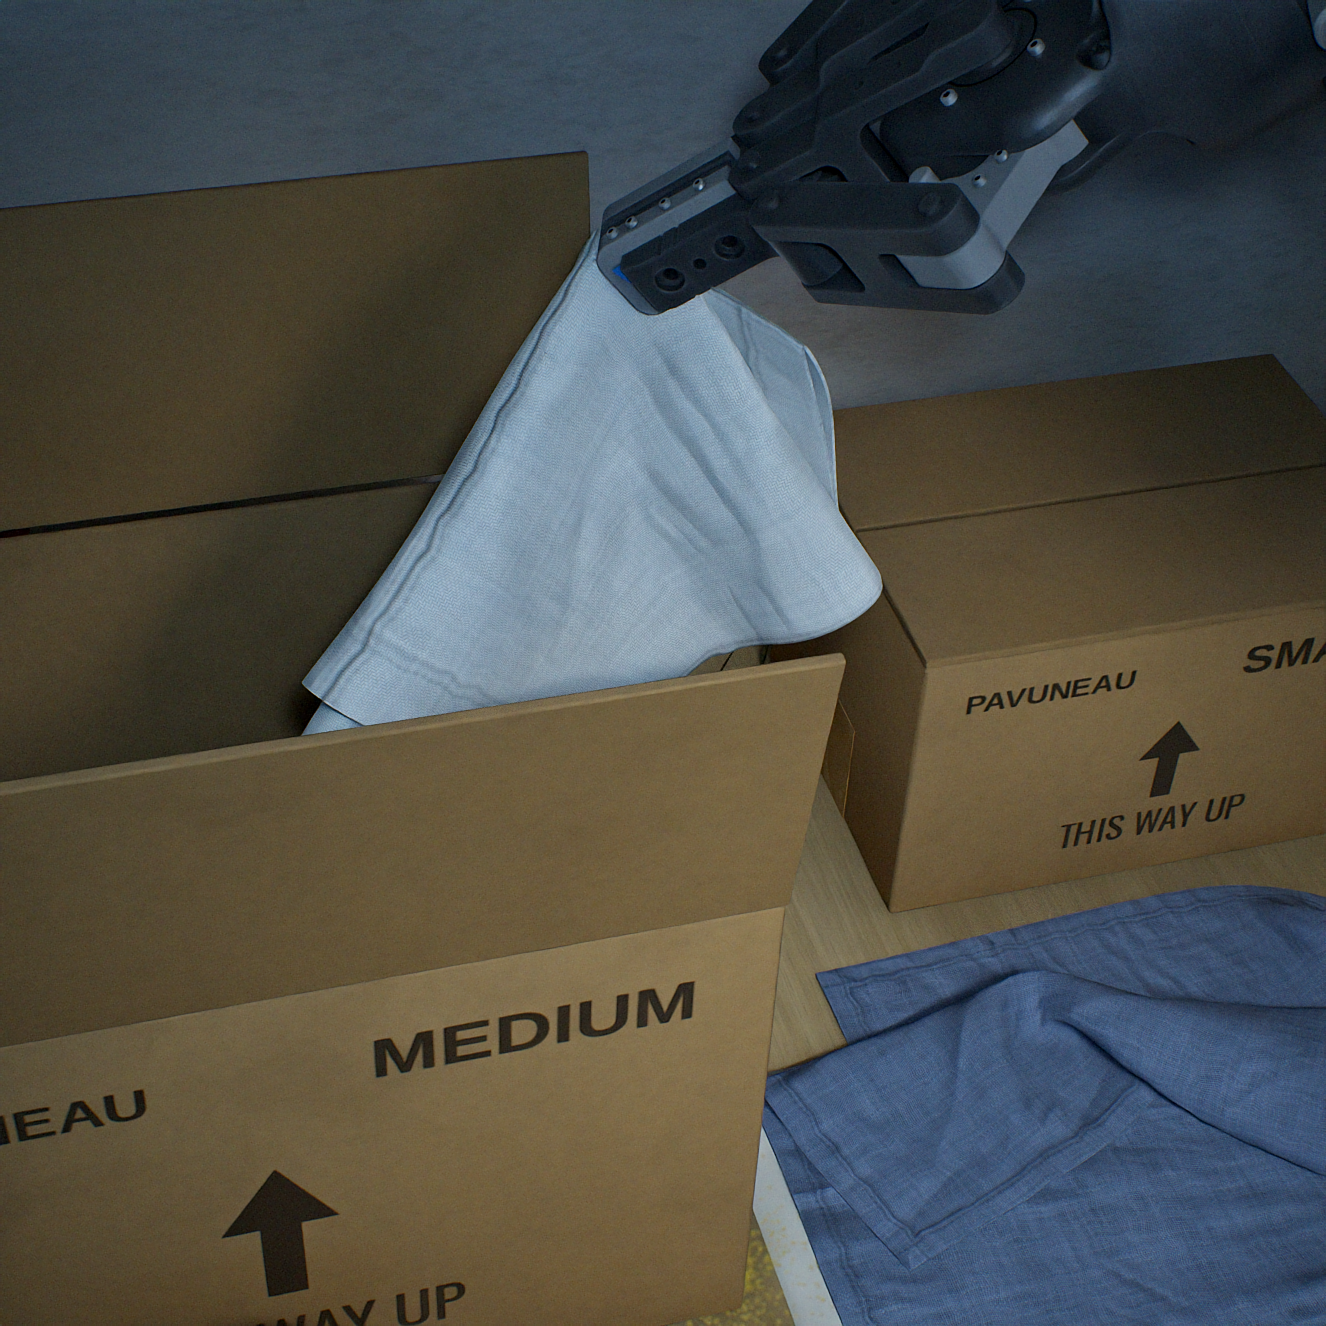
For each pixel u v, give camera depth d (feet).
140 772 1.707
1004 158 1.436
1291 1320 2.541
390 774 1.790
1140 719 2.893
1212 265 3.640
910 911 3.017
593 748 1.835
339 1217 2.242
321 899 1.900
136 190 3.052
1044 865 3.033
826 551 1.795
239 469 2.513
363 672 1.744
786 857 2.042
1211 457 3.061
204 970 1.937
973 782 2.885
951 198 1.403
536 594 1.827
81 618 2.569
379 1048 2.090
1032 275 3.555
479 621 1.775
